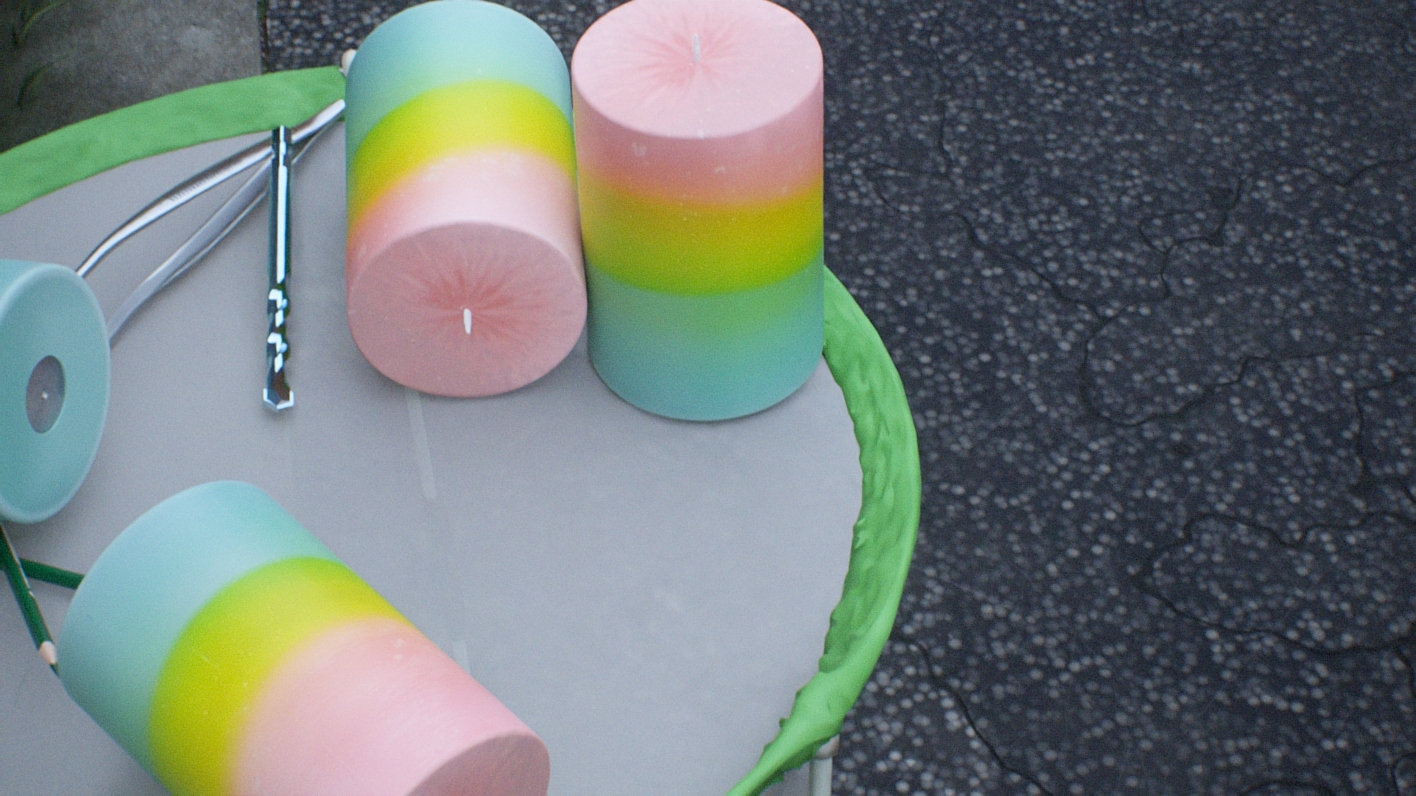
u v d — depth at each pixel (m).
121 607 0.573
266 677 0.556
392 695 0.552
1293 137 1.565
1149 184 1.530
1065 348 1.419
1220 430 1.369
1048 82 1.608
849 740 1.212
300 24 1.662
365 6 1.677
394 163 0.699
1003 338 1.426
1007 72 1.616
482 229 0.678
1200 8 1.671
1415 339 1.424
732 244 0.670
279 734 0.549
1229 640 1.257
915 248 1.485
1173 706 1.225
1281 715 1.220
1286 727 1.214
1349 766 1.196
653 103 0.655
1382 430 1.368
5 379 0.635
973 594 1.281
